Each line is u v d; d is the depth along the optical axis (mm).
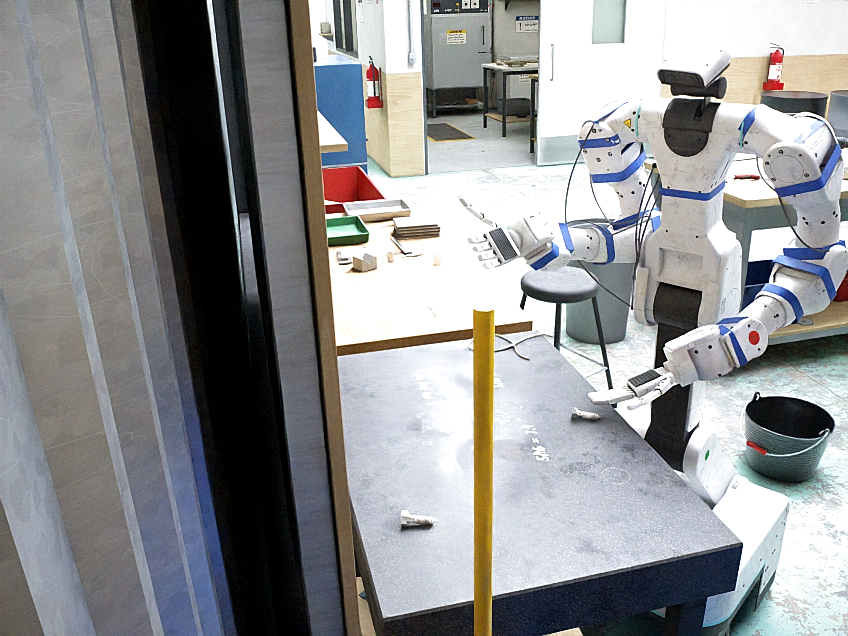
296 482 797
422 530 1288
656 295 1864
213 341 1181
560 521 1298
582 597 1183
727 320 1610
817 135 1517
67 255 308
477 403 842
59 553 320
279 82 643
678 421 1963
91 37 498
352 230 3024
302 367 748
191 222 1081
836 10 8496
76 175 408
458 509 1338
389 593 1152
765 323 1583
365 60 8661
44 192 293
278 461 2872
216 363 1187
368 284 2460
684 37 8190
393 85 7646
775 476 2884
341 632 889
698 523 1278
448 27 11306
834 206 1579
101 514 347
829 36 8599
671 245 1784
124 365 458
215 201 1977
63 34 384
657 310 1869
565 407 1655
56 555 315
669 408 1967
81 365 323
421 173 8062
